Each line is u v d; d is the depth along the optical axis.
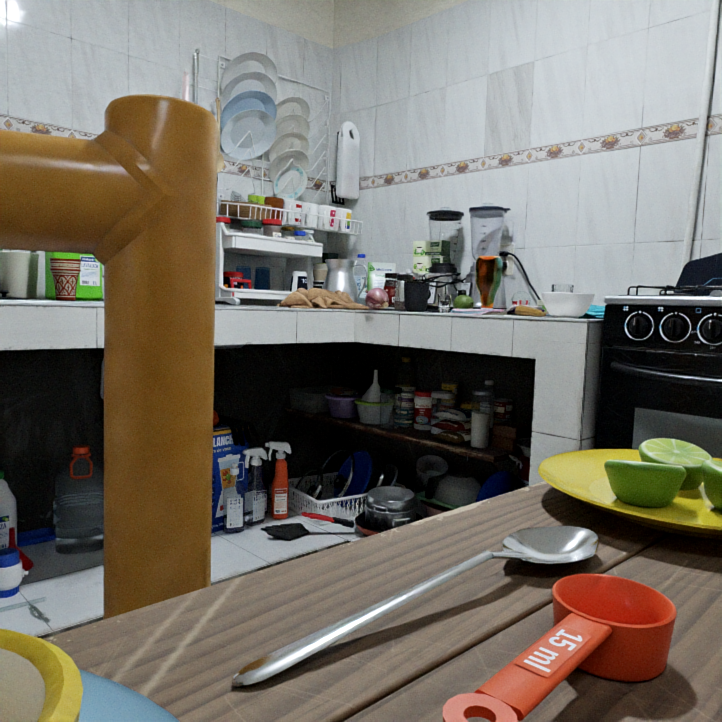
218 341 1.848
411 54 2.672
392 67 2.753
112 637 0.221
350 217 2.813
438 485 2.509
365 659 0.212
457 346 1.885
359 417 2.760
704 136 1.850
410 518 2.280
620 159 2.047
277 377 2.903
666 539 0.334
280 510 2.468
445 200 2.570
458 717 0.153
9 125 2.080
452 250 2.554
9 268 2.013
